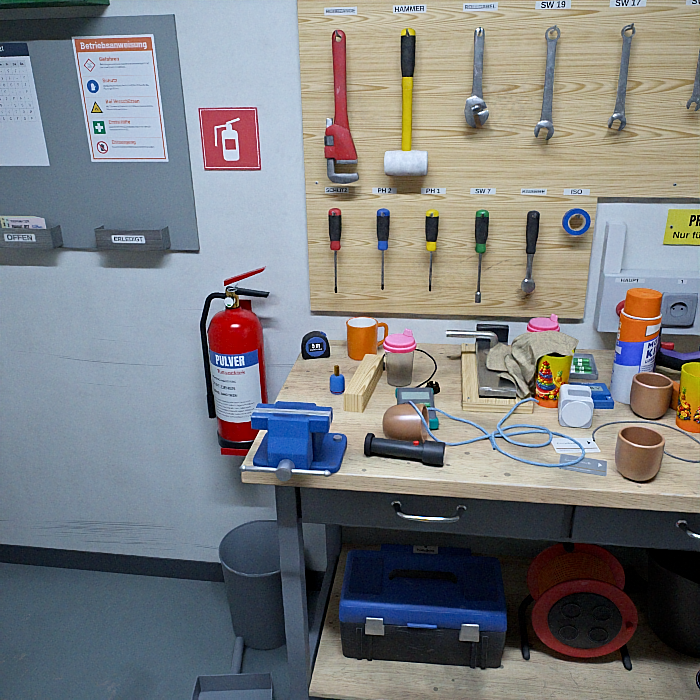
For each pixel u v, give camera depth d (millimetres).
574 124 1565
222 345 1750
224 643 2050
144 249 1790
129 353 1997
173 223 1804
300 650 1550
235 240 1813
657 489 1210
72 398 2088
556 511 1307
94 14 1639
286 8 1574
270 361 1941
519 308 1756
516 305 1754
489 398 1490
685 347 1754
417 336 1847
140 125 1714
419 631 1620
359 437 1396
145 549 2288
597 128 1562
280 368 1945
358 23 1546
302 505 1387
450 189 1662
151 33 1624
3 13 1668
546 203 1643
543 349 1461
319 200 1719
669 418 1442
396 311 1806
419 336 1847
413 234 1719
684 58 1482
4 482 2260
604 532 1311
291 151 1701
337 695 1594
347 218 1727
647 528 1294
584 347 1793
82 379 2056
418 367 1704
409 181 1669
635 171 1586
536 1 1479
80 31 1645
